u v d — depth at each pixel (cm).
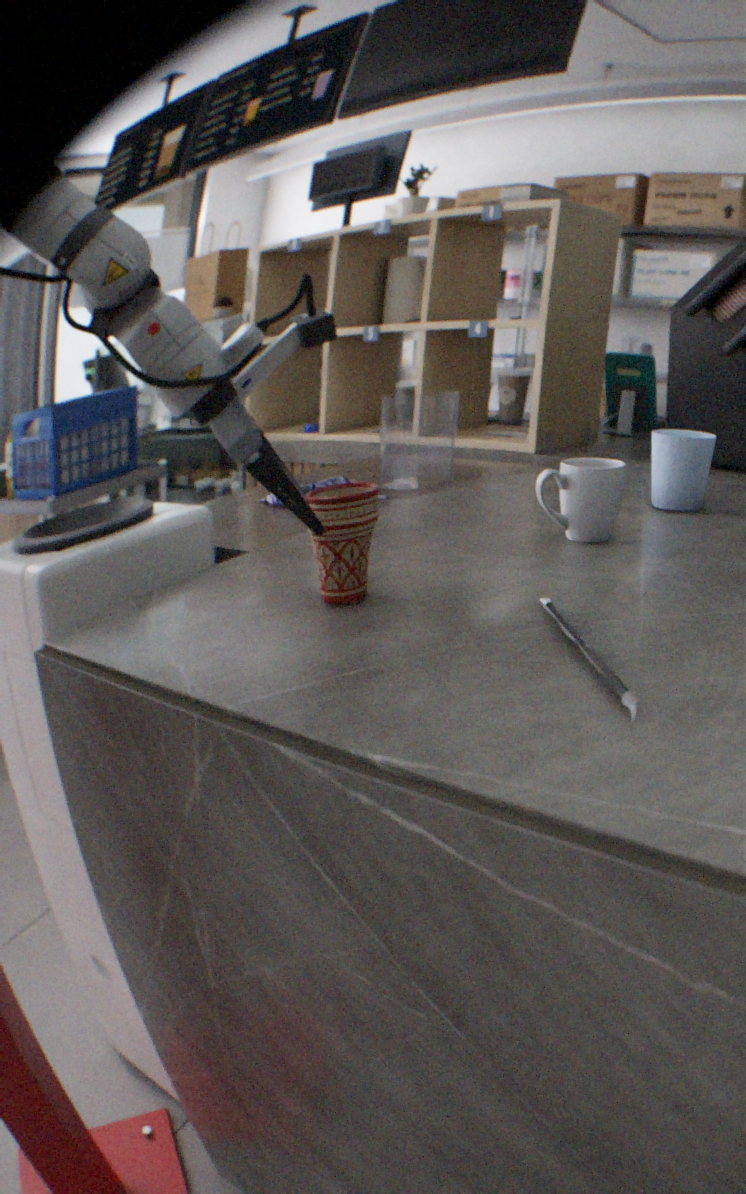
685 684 70.0
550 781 54.5
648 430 210.1
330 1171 87.4
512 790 53.0
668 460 122.4
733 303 151.1
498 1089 64.2
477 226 162.7
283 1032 74.5
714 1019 52.3
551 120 366.7
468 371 183.9
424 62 182.7
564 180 346.1
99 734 65.6
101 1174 91.7
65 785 73.6
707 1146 58.6
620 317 417.9
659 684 69.4
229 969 73.3
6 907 148.0
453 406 183.9
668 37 274.2
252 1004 74.6
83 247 41.0
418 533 105.5
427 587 85.9
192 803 63.2
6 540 263.7
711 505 134.4
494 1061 62.5
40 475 160.4
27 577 71.3
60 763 72.1
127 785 67.0
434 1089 67.9
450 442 174.2
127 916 79.5
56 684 65.9
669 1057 55.3
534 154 380.3
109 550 80.0
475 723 60.2
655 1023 54.2
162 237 372.4
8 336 196.4
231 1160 103.5
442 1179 76.1
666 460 122.5
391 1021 65.3
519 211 147.0
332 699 61.1
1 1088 73.5
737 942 48.9
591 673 69.9
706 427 163.4
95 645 66.7
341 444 181.5
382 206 418.4
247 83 198.0
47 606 72.8
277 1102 83.8
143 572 86.6
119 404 172.2
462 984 59.4
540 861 51.2
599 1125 61.7
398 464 158.7
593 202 348.8
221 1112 94.6
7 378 206.0
